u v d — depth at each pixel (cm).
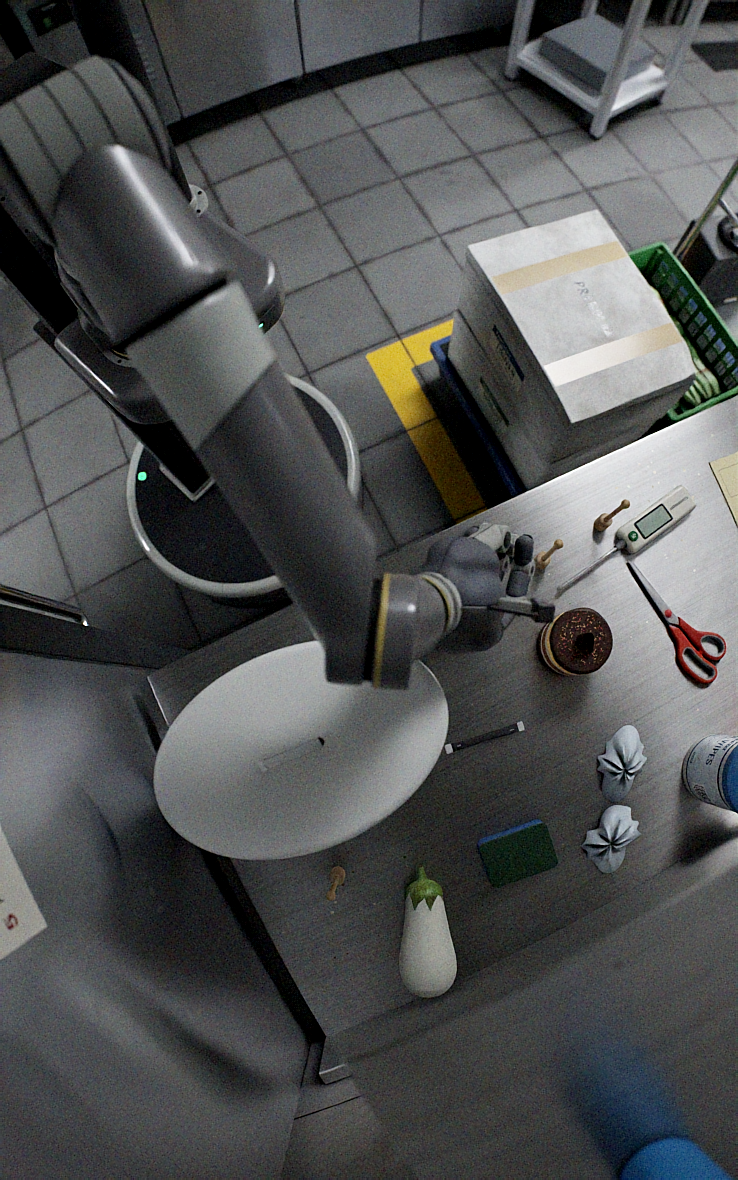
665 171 193.5
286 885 81.9
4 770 45.8
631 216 190.1
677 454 89.6
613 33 175.5
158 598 173.0
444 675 85.5
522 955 78.6
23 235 60.7
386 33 178.0
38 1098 29.6
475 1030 27.5
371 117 196.1
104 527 175.7
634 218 190.0
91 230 29.4
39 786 49.8
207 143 195.0
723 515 88.4
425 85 198.7
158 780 62.7
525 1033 27.4
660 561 87.5
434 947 74.4
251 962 74.1
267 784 62.0
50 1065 32.6
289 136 194.9
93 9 42.7
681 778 83.5
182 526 148.6
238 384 34.3
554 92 198.8
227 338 33.1
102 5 42.7
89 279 31.0
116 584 173.5
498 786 83.6
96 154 28.1
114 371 75.4
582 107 197.7
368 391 180.7
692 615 86.5
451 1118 26.8
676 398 126.3
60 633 69.0
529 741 84.3
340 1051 72.9
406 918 77.6
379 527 175.4
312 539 40.0
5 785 45.0
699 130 197.3
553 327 117.8
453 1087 27.1
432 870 82.1
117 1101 36.2
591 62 172.5
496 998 27.8
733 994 27.5
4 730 48.4
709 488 89.0
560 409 117.0
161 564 147.8
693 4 147.9
